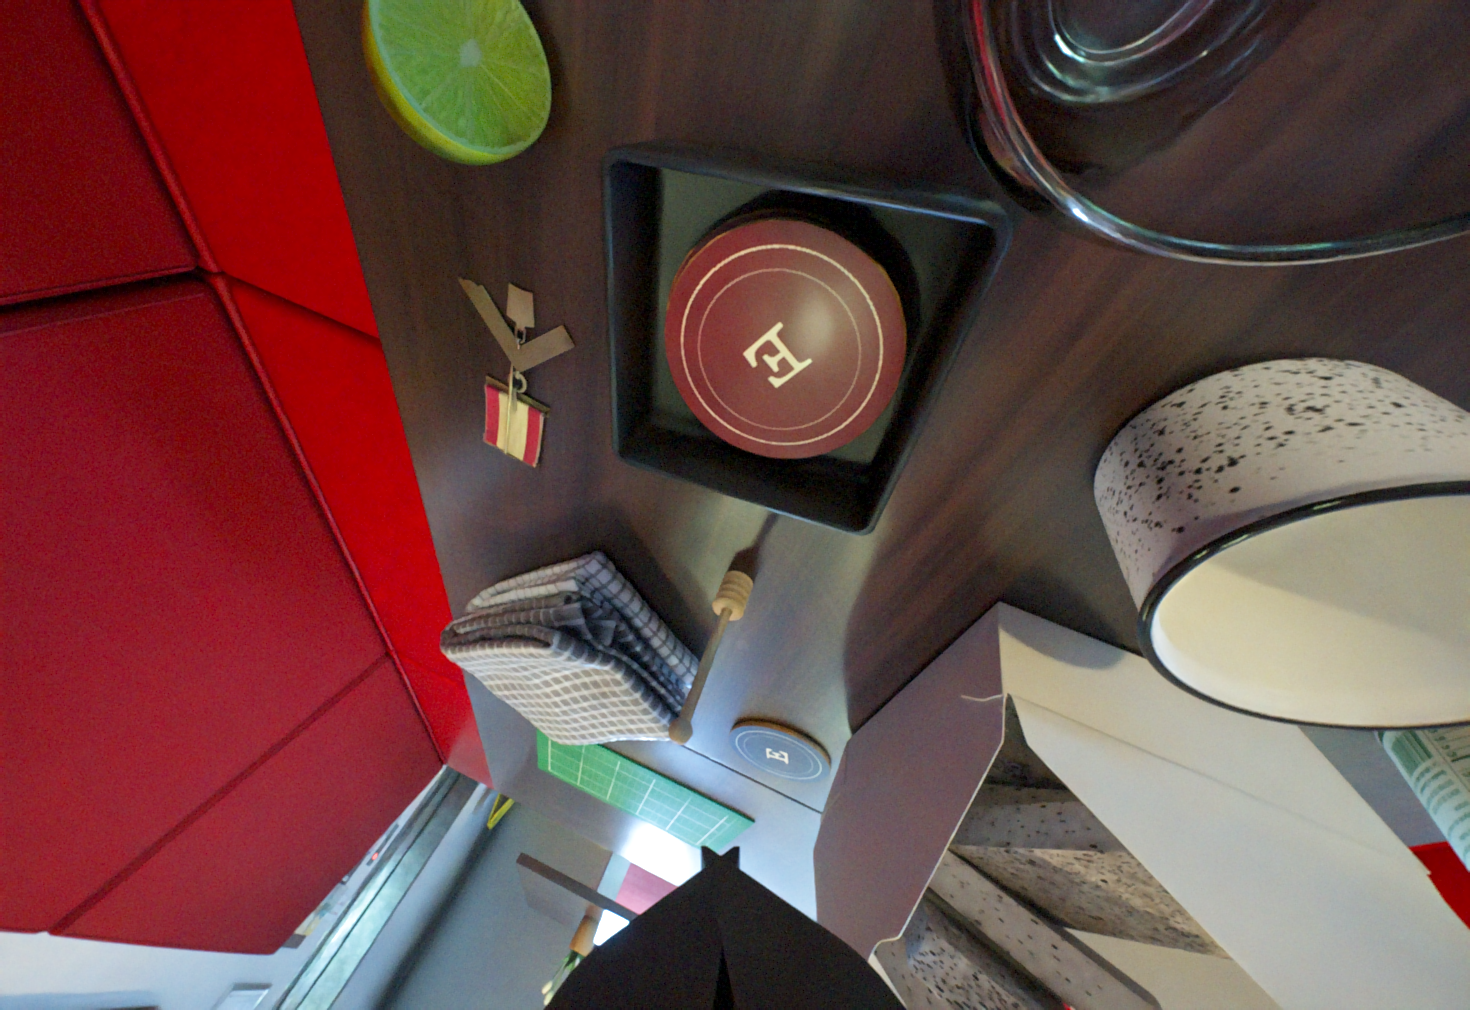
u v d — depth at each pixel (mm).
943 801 205
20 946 1171
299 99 572
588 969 63
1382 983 137
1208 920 138
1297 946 139
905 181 150
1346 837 183
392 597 1427
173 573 980
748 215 170
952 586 258
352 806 2012
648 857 890
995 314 175
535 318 244
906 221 164
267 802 1554
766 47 152
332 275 724
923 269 170
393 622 1555
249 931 1815
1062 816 205
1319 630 158
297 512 1156
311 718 1562
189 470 918
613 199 159
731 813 585
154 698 1070
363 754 1898
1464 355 141
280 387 954
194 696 1151
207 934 1616
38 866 1032
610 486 302
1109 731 197
